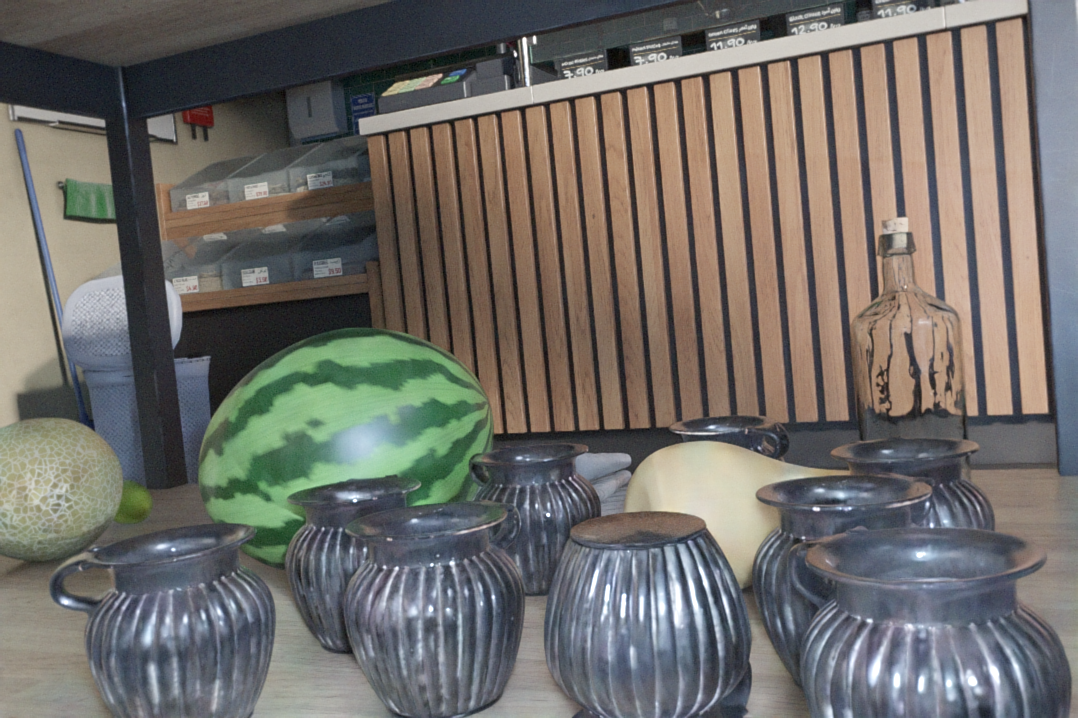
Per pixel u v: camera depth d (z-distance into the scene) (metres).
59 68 1.267
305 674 0.586
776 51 2.078
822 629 0.373
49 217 4.127
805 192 2.113
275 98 5.503
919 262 2.019
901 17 1.977
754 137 2.128
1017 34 1.914
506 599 0.503
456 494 0.787
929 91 2.001
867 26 2.003
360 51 1.205
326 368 0.763
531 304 2.369
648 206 2.234
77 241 4.246
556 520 0.685
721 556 0.446
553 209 2.336
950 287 1.999
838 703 0.354
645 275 2.251
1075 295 0.914
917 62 1.989
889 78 2.028
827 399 2.114
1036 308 1.941
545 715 0.495
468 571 0.497
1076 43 0.896
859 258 2.064
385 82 5.311
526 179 2.359
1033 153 1.936
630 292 2.268
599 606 0.424
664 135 2.206
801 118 2.104
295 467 0.740
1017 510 0.817
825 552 0.393
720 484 0.631
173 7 1.134
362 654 0.502
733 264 2.169
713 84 2.153
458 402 0.780
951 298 2.000
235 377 2.763
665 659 0.415
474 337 2.457
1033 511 0.808
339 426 0.740
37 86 1.236
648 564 0.425
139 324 1.369
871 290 2.077
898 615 0.350
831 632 0.368
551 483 0.697
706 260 2.192
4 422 3.882
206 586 0.501
